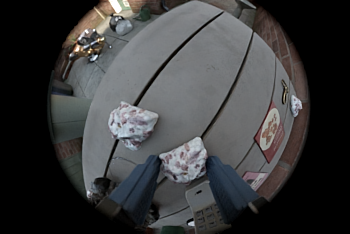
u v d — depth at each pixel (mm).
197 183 81
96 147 92
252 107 91
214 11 93
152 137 91
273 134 85
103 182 67
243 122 91
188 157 62
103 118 92
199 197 64
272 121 86
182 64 92
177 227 81
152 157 74
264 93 91
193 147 67
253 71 91
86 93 857
